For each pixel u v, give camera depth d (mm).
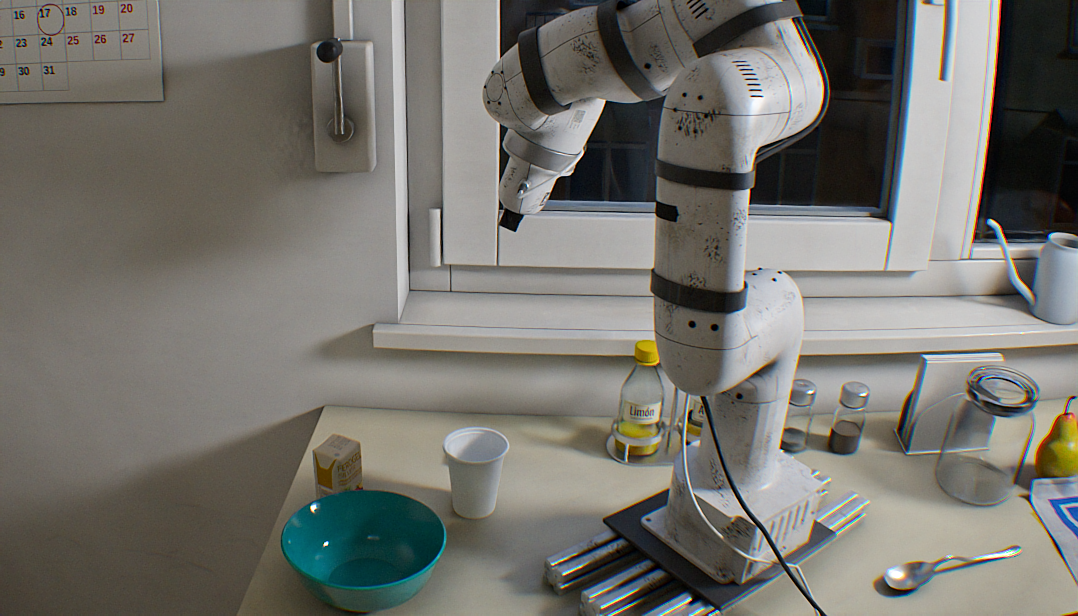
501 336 1096
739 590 747
